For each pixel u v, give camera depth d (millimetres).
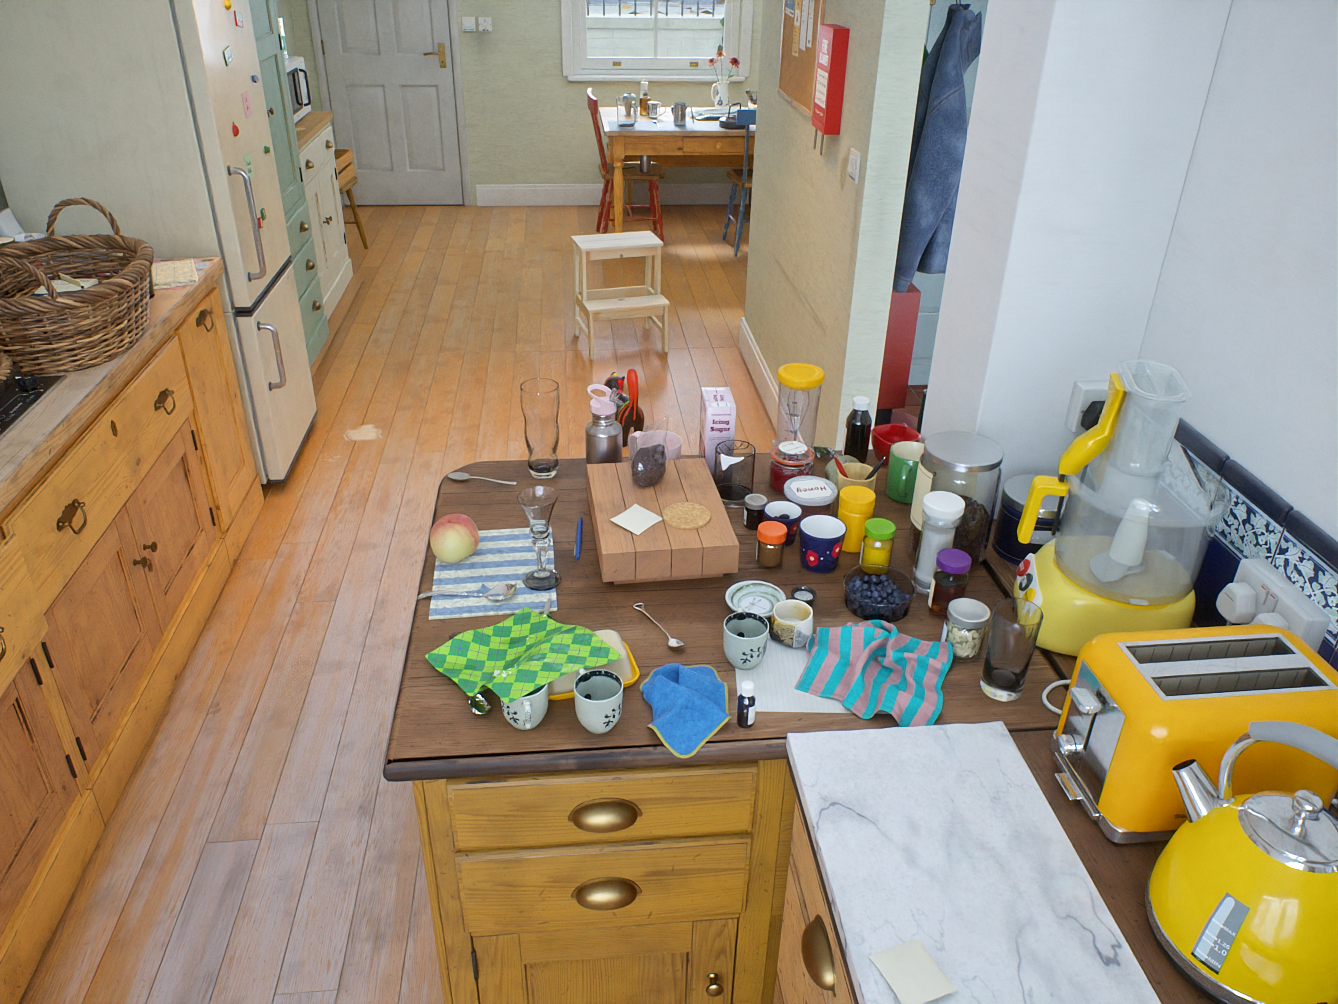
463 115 7019
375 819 2340
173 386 2766
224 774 2455
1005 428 1798
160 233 3173
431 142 7104
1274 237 1411
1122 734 1160
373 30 6729
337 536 3403
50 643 2115
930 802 1232
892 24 2693
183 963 2012
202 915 2109
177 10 2878
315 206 5117
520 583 1669
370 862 2234
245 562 3258
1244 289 1477
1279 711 1136
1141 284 1687
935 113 2847
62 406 2200
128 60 2928
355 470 3810
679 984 1654
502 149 7167
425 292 5627
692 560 1652
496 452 3956
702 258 6277
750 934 1592
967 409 1827
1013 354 1728
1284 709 1138
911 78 2765
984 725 1352
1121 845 1210
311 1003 1942
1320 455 1338
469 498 1919
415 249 6351
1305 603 1344
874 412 3260
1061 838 1186
